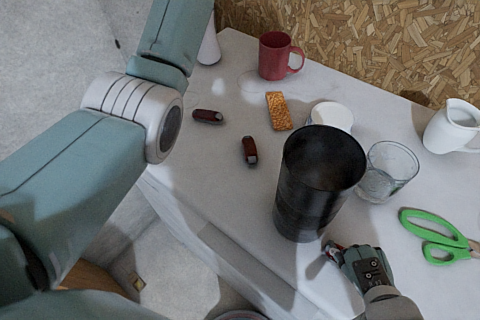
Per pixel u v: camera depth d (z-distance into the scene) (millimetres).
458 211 484
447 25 570
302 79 710
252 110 652
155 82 274
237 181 541
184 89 307
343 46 754
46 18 585
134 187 1134
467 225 469
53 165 172
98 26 682
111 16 695
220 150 587
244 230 483
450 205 491
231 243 489
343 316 400
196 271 1249
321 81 702
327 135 368
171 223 995
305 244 463
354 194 513
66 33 632
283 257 452
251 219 494
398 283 421
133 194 1152
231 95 686
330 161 404
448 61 613
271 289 442
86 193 171
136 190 1155
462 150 507
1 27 532
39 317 72
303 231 412
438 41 600
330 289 421
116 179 205
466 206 489
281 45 700
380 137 589
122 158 204
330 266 441
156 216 1399
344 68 799
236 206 510
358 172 339
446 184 516
